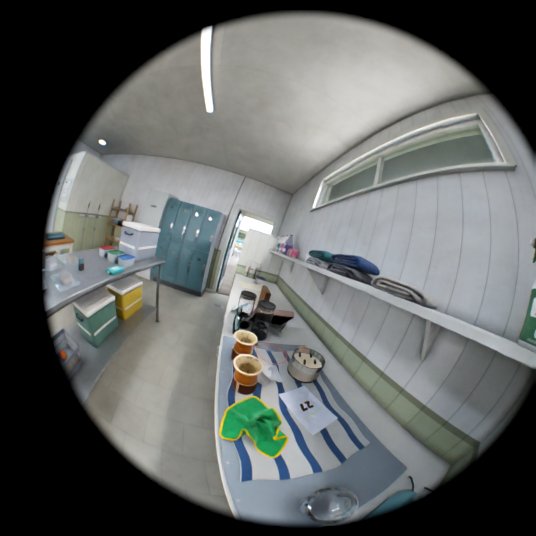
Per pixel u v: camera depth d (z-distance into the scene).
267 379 0.464
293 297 1.653
